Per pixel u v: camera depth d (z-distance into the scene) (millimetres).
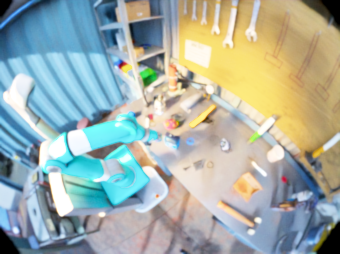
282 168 545
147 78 1133
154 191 1121
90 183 479
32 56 594
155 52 960
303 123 369
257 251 565
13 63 374
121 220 1079
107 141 290
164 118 873
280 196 433
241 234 363
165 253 809
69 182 319
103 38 1134
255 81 553
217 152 691
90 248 723
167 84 1124
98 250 733
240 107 848
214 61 711
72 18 710
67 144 222
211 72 793
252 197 488
